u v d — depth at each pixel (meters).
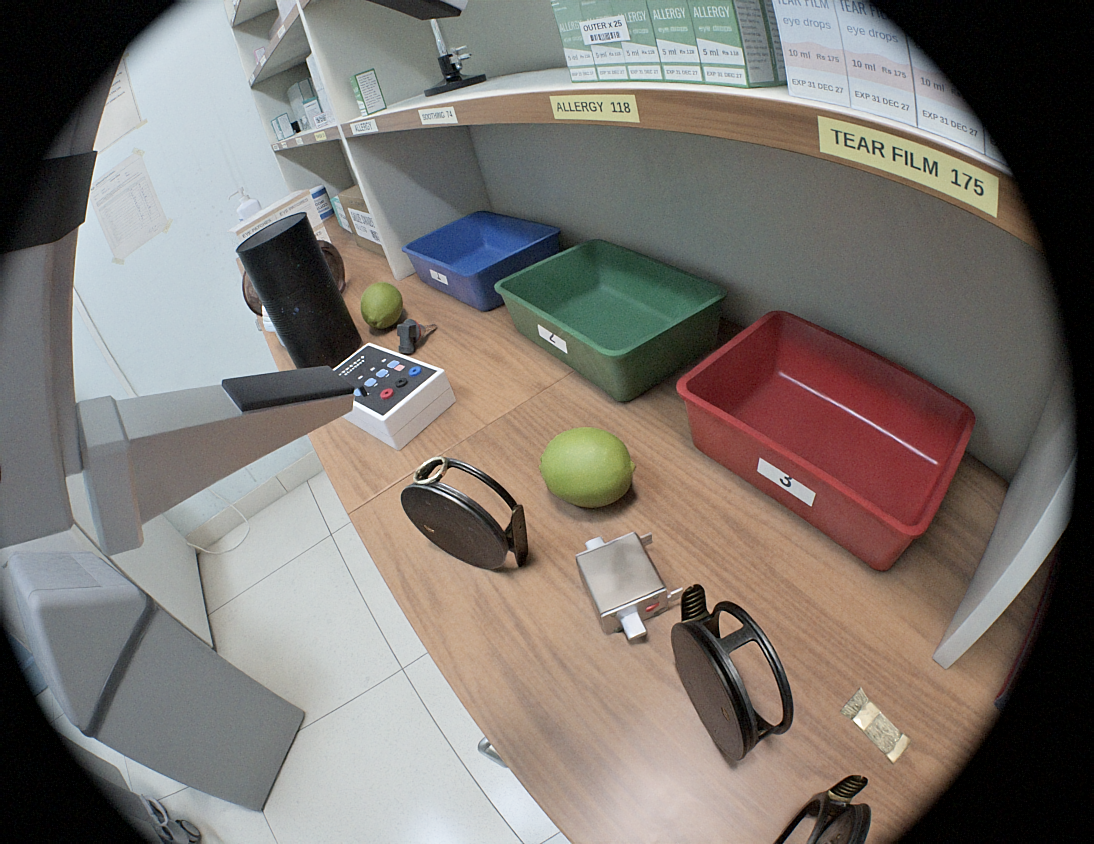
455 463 0.345
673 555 0.351
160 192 1.124
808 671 0.260
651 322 0.559
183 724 0.800
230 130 1.161
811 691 0.250
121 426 0.083
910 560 0.285
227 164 1.215
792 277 0.428
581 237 0.685
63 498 0.060
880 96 0.129
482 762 1.031
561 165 0.621
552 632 0.330
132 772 1.024
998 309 0.243
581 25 0.243
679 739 0.256
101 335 1.199
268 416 0.109
